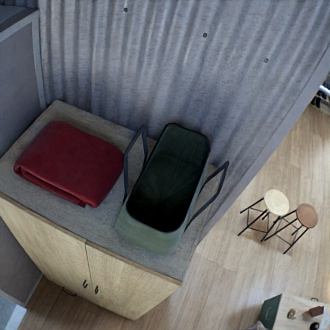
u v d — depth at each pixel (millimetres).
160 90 1145
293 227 3452
